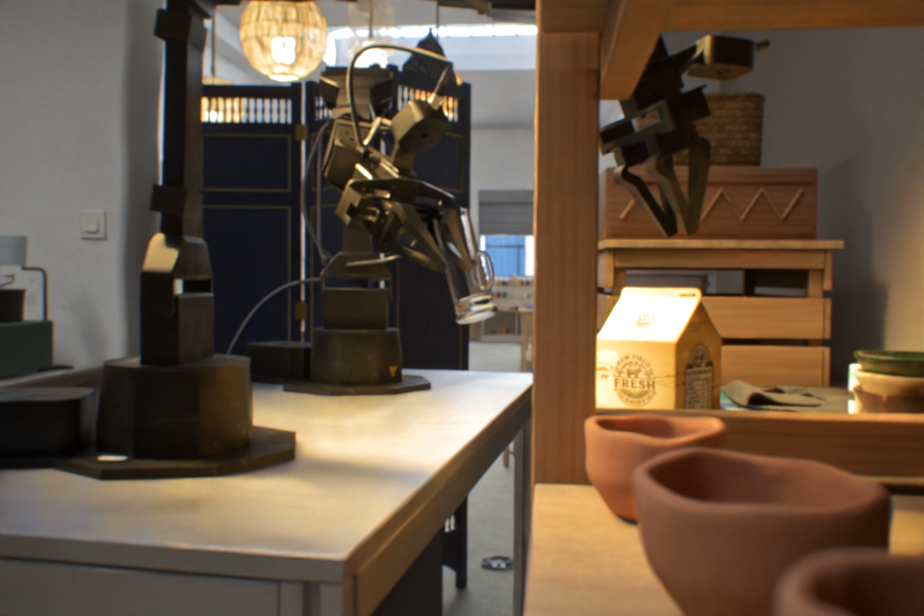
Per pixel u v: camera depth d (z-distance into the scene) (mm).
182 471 674
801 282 1366
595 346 611
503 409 1042
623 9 429
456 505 789
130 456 707
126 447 710
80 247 2723
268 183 3168
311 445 809
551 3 528
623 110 762
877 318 1303
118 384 716
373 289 1227
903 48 1219
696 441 488
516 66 11354
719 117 1352
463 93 3143
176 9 739
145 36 2775
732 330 1270
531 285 16007
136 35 2716
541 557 445
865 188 1358
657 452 489
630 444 496
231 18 9217
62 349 2739
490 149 16003
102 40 2696
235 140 3156
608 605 381
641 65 537
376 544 545
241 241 3168
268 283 3179
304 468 712
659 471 371
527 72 11534
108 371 726
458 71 11510
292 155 3164
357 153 932
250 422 771
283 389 1184
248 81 10747
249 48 4212
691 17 554
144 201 2818
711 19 558
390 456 762
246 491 635
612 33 497
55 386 2463
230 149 3155
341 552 496
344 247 1243
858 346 1381
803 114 1692
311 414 990
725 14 547
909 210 1193
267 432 824
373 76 1220
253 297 3178
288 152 3169
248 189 3160
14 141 2734
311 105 3130
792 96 1769
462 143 3146
